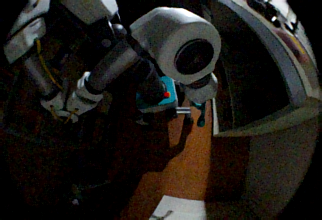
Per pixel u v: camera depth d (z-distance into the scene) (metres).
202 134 0.833
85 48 2.539
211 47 0.076
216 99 0.789
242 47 0.440
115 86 1.207
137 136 1.029
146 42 0.134
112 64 0.154
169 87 0.654
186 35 0.066
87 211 0.757
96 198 0.832
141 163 0.906
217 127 0.708
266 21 0.063
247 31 0.383
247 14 0.096
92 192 0.903
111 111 1.077
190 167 0.756
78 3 0.092
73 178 0.644
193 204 0.530
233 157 0.650
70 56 0.530
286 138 0.196
